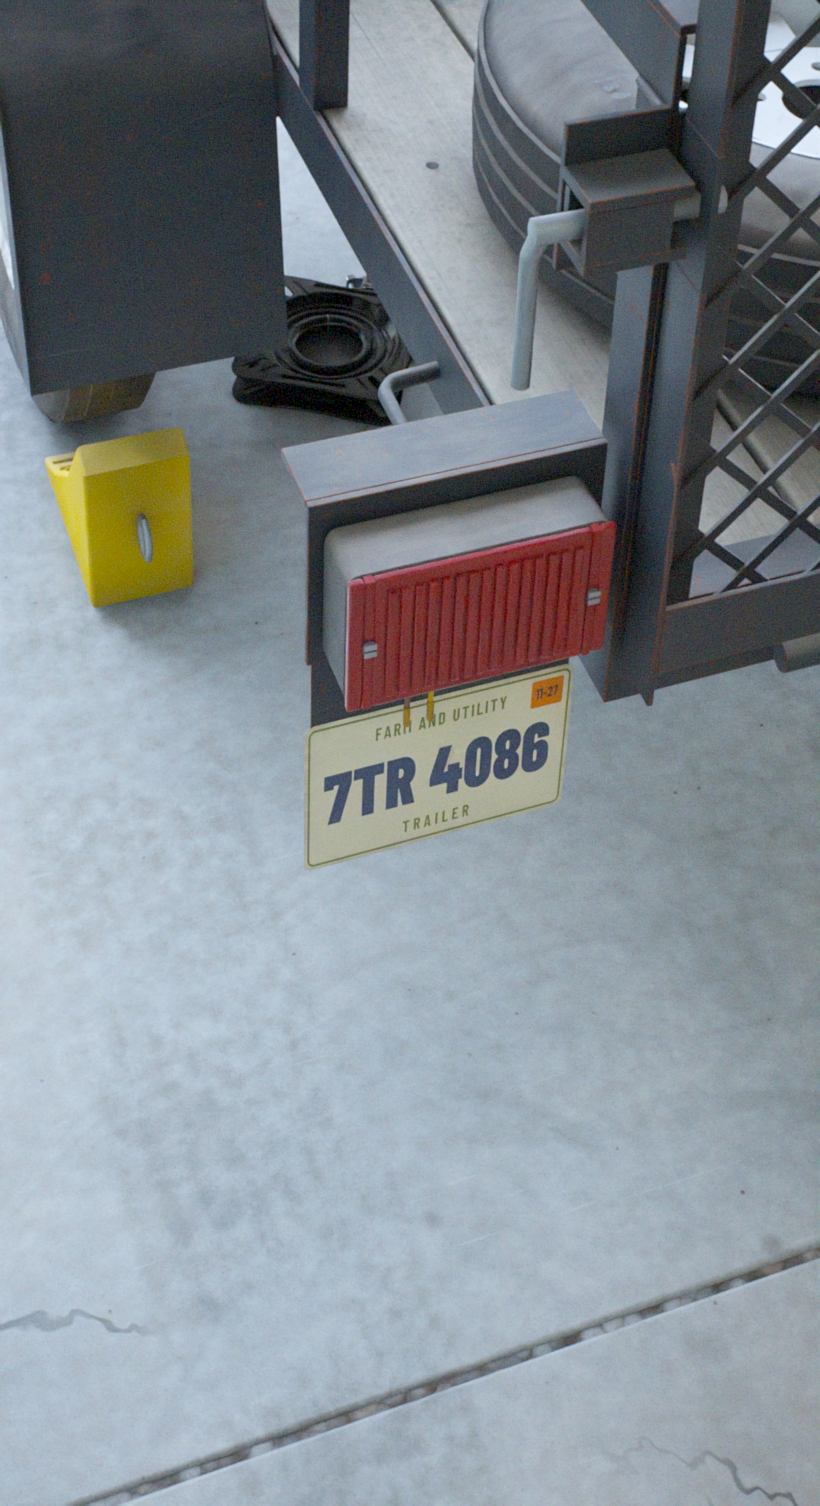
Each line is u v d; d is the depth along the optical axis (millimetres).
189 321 1751
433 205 1544
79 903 1659
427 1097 1545
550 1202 1487
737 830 1746
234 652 1870
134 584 1904
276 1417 1364
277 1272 1438
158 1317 1410
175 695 1828
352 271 2306
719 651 1209
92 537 1859
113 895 1667
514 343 1058
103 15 1654
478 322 1441
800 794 1778
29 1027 1573
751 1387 1394
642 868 1712
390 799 1277
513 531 1137
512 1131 1527
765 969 1644
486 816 1317
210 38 1676
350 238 1594
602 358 1418
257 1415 1364
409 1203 1481
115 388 1922
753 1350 1413
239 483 2038
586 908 1679
